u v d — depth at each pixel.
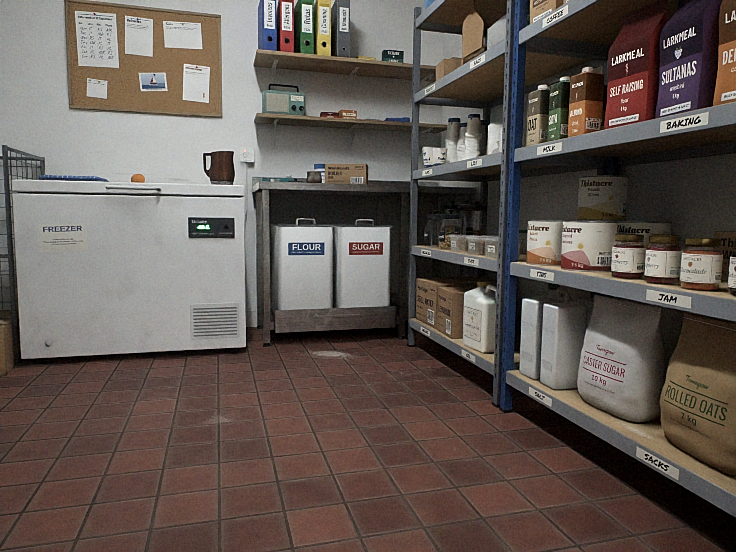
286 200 3.436
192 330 2.690
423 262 3.735
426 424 1.870
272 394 2.161
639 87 1.370
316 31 3.139
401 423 1.876
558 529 1.251
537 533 1.234
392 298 3.392
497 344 2.029
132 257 2.583
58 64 3.017
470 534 1.227
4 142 2.983
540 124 1.796
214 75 3.235
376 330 3.384
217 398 2.107
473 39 2.383
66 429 1.790
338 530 1.236
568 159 1.976
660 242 1.320
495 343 2.044
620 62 1.421
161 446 1.668
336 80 3.448
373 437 1.755
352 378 2.385
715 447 1.196
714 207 1.670
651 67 1.349
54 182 2.458
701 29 1.187
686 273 1.230
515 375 1.917
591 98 1.576
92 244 2.530
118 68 3.090
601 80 1.584
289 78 3.367
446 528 1.249
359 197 3.565
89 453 1.614
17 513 1.290
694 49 1.208
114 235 2.552
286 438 1.739
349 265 3.039
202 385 2.263
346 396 2.148
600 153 1.903
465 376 2.436
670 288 1.255
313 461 1.580
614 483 1.471
